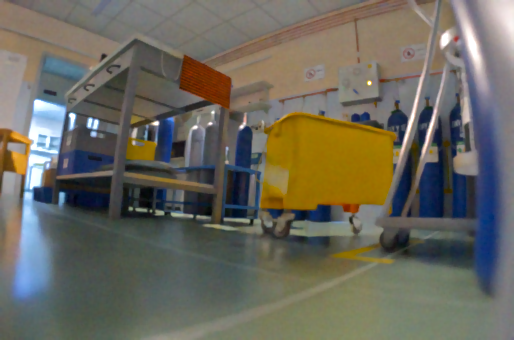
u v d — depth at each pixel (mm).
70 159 1782
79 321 183
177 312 235
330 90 3252
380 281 382
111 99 1804
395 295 308
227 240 836
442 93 871
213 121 2011
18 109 3276
